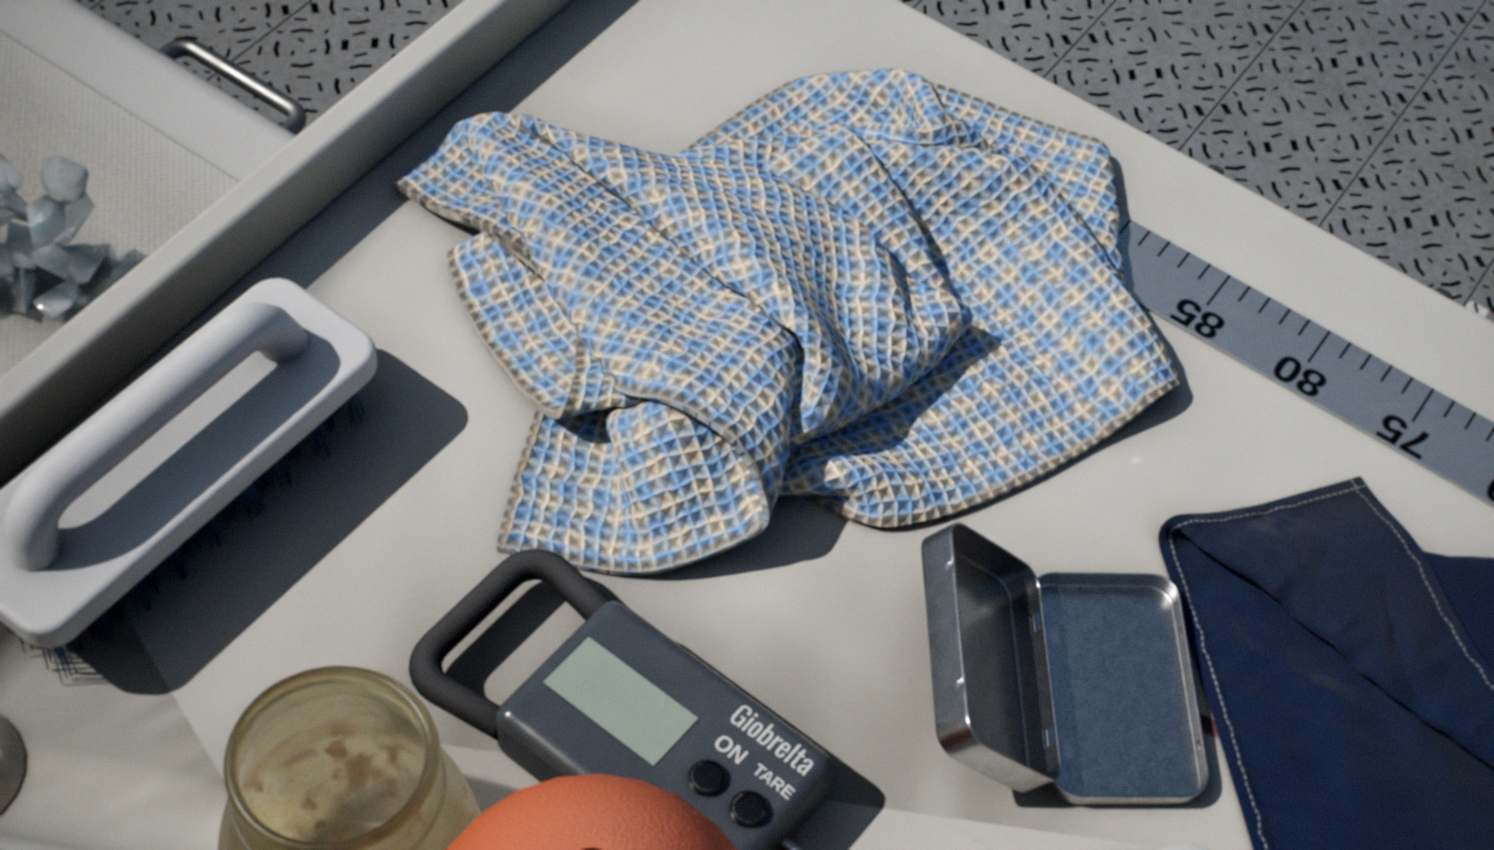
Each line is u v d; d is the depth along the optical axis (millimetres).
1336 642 767
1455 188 2174
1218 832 729
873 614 768
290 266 837
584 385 785
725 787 688
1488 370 867
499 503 780
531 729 694
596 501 780
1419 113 2230
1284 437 835
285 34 2133
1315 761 747
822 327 785
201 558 753
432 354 818
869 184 856
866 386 793
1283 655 772
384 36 2145
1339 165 2171
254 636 737
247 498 757
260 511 765
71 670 722
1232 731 751
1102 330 838
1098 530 800
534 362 808
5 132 1228
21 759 700
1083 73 2213
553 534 770
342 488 777
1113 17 2270
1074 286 849
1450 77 2273
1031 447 815
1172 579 787
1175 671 765
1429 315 882
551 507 777
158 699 719
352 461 785
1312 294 882
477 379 813
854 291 817
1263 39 2274
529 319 821
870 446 803
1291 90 2231
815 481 780
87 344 763
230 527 762
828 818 718
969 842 718
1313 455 831
